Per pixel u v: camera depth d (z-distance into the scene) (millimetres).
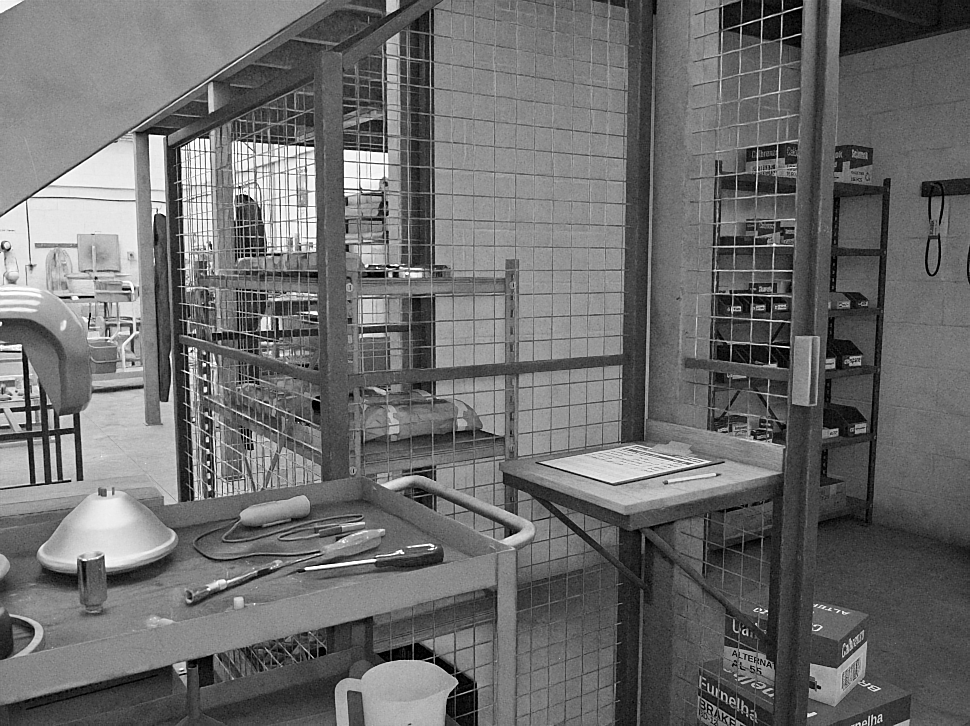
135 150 6532
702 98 1824
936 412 3894
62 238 14091
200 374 2519
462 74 3020
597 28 3333
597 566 3596
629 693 2062
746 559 3678
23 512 1776
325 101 1494
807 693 1709
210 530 1306
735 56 3774
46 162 1287
